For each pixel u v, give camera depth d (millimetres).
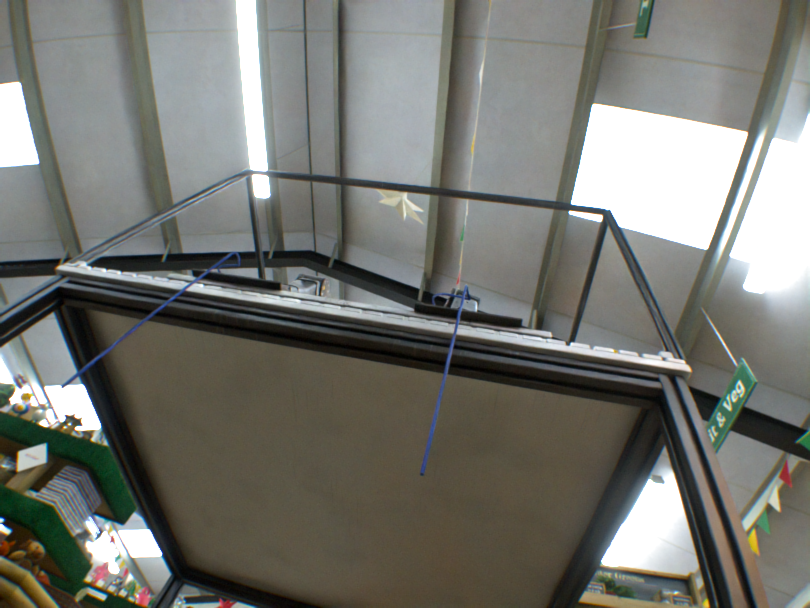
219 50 4848
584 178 4041
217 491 1140
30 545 1652
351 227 5739
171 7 4533
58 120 4895
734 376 3021
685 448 562
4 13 4156
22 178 5140
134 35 4528
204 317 786
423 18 4129
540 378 712
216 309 790
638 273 978
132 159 5288
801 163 2837
